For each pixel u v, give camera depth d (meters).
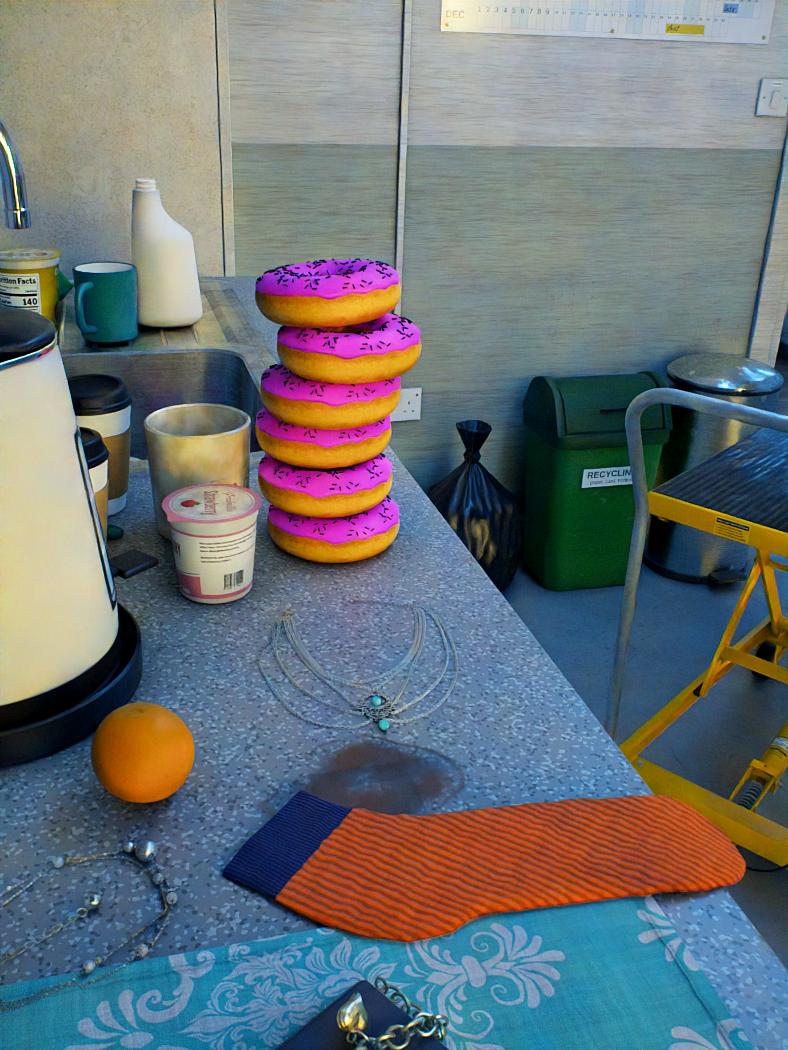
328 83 2.262
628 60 2.415
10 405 0.506
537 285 2.589
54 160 1.627
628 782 0.552
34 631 0.541
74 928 0.449
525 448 2.776
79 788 0.534
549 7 2.316
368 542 0.767
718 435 2.562
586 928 0.456
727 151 2.574
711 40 2.444
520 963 0.437
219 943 0.444
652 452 2.543
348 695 0.619
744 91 2.521
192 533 0.687
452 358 2.611
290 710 0.601
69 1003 0.412
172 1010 0.410
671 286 2.689
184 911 0.460
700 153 2.557
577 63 2.386
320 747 0.571
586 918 0.461
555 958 0.440
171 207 1.702
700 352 2.795
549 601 2.624
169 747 0.502
